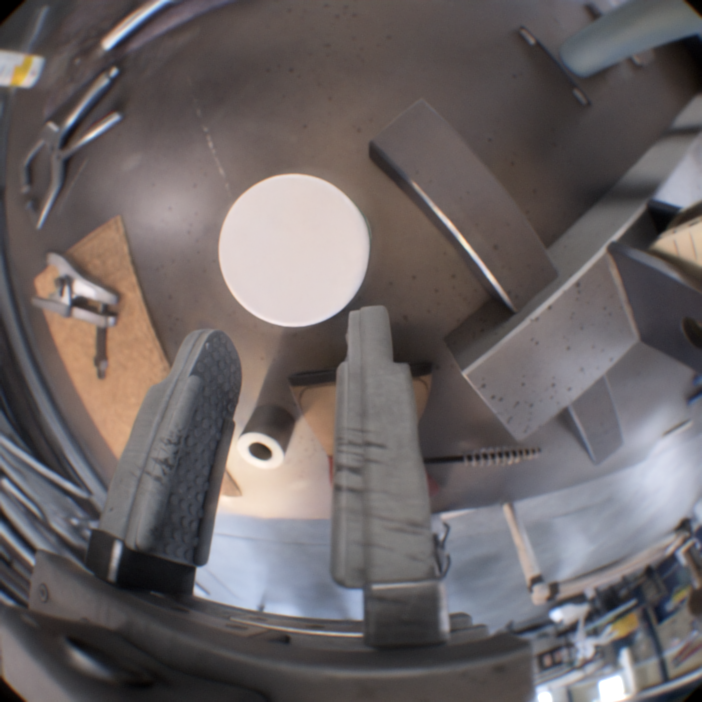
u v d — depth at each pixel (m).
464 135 0.223
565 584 0.262
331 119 0.225
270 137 0.233
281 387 0.351
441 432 0.367
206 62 0.189
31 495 1.479
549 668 2.402
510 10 0.138
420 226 0.266
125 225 0.271
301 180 0.093
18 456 1.340
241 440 0.316
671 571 2.745
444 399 0.345
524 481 0.408
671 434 0.361
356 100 0.215
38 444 1.705
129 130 0.218
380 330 0.074
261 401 0.362
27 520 1.603
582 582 0.248
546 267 0.215
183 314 0.317
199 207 0.264
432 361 0.325
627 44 0.069
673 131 0.143
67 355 0.355
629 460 0.393
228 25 0.166
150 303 0.313
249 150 0.239
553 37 0.141
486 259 0.218
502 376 0.239
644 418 0.349
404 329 0.311
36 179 0.226
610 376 0.320
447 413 0.354
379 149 0.189
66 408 0.419
